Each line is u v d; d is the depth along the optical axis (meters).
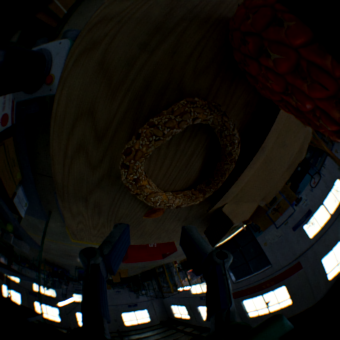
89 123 0.067
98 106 0.062
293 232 3.073
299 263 1.822
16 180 0.408
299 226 2.861
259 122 0.108
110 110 0.067
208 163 0.124
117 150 0.086
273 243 3.920
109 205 0.121
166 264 5.810
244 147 0.127
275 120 0.082
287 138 0.149
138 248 0.966
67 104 0.052
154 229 0.188
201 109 0.066
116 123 0.074
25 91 0.149
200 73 0.065
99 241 0.175
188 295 7.250
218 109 0.070
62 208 0.103
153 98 0.070
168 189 0.131
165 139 0.076
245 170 0.117
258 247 4.862
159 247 1.077
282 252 3.158
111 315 5.309
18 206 0.459
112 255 0.054
